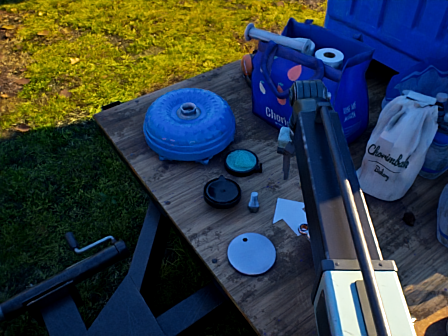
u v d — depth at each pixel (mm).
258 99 1447
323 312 510
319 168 656
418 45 1322
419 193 1233
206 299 1152
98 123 1492
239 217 1172
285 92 1293
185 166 1320
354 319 470
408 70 1290
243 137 1421
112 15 3432
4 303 1150
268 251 1078
